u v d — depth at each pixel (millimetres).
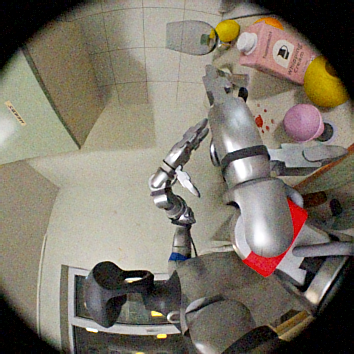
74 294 781
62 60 200
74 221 1072
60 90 232
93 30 234
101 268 194
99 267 191
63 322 570
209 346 53
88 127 413
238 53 229
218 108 89
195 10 208
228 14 188
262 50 85
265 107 205
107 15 200
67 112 282
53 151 353
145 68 404
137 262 933
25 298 484
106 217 1125
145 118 643
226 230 1100
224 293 122
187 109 607
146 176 1191
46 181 1049
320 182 226
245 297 119
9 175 606
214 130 98
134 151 875
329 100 62
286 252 56
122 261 927
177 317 131
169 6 198
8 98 150
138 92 500
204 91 509
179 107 595
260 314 105
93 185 1274
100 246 976
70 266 927
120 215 1146
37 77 150
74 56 239
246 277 138
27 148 309
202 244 1032
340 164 141
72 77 264
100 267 194
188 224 394
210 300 119
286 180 180
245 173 82
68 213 1109
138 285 172
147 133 741
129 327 676
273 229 60
